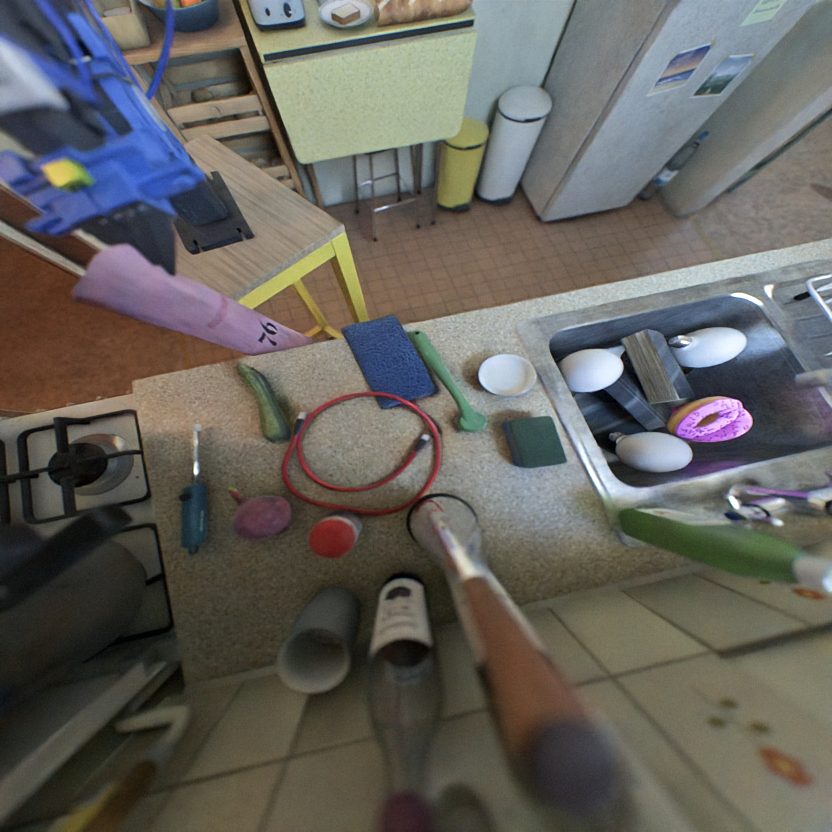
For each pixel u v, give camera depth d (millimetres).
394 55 794
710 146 1286
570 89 1077
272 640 335
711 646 240
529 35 1039
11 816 225
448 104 936
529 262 1460
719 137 1249
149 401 398
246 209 468
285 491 370
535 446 347
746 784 155
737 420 425
